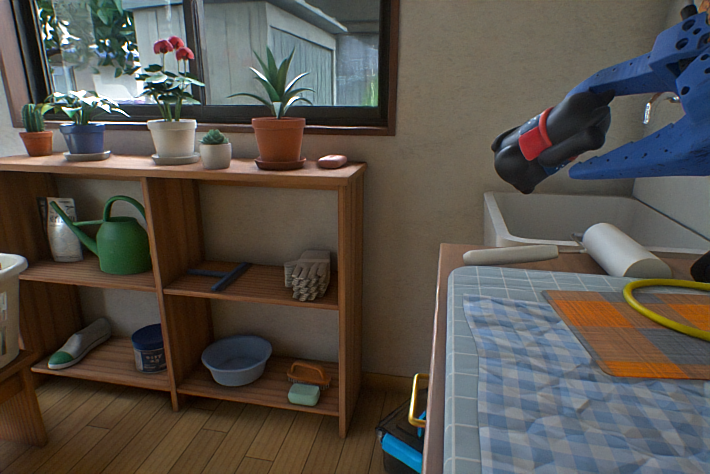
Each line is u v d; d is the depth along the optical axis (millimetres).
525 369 363
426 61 1242
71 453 1301
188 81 1289
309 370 1485
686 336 411
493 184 1303
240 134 1416
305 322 1574
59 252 1536
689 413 314
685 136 208
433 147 1307
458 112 1264
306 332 1586
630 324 432
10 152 1615
